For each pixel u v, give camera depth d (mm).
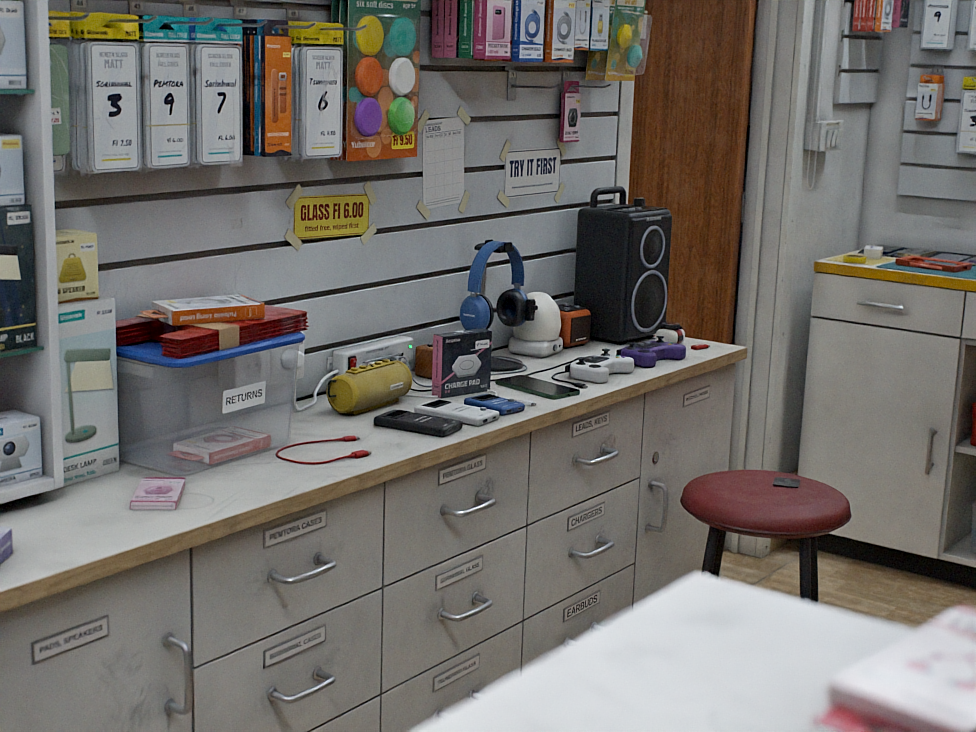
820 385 4307
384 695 2344
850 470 4294
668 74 4250
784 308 4229
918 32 4436
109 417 2121
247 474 2155
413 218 2784
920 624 3914
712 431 3160
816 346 4295
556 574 2721
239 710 2069
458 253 2917
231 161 2286
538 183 3105
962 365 4062
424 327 2885
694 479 2941
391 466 2234
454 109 2833
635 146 4352
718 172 4208
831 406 4297
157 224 2273
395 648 2348
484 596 2535
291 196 2503
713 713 693
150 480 2070
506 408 2540
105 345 2094
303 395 2610
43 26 1861
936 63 4407
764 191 4178
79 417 2073
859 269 4175
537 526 2640
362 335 2716
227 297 2261
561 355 3045
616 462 2839
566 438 2673
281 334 2256
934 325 4073
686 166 4264
